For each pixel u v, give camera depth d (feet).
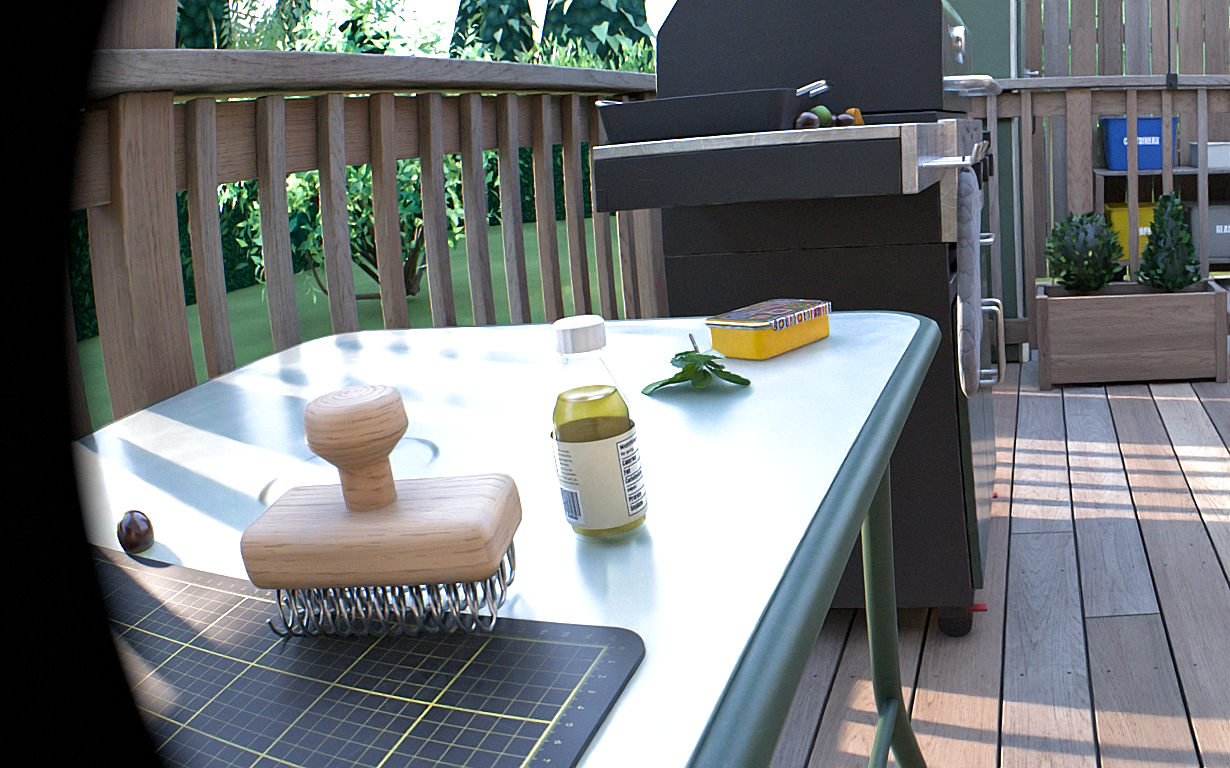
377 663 0.797
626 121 3.833
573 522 1.199
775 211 4.891
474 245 4.057
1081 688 5.047
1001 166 11.776
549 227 4.884
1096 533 7.122
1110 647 5.491
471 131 3.958
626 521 1.227
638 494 1.253
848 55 4.800
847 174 3.843
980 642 5.516
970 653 5.385
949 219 5.020
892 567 2.810
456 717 0.742
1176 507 7.609
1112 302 10.904
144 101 1.639
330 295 2.870
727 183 3.780
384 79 3.055
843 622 5.680
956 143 4.961
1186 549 6.837
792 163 3.804
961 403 5.205
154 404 1.641
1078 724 4.703
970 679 5.104
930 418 5.191
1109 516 7.439
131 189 1.614
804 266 4.962
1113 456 8.799
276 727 0.622
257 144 2.352
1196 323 11.065
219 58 1.960
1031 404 10.437
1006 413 10.110
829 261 4.976
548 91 5.127
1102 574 6.449
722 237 4.875
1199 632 5.660
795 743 4.371
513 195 4.435
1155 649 5.468
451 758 0.676
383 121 3.157
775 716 0.902
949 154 4.961
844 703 4.781
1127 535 7.086
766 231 4.903
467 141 3.961
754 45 4.721
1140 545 6.911
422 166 3.587
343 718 0.680
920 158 3.977
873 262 5.007
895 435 1.858
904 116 4.896
